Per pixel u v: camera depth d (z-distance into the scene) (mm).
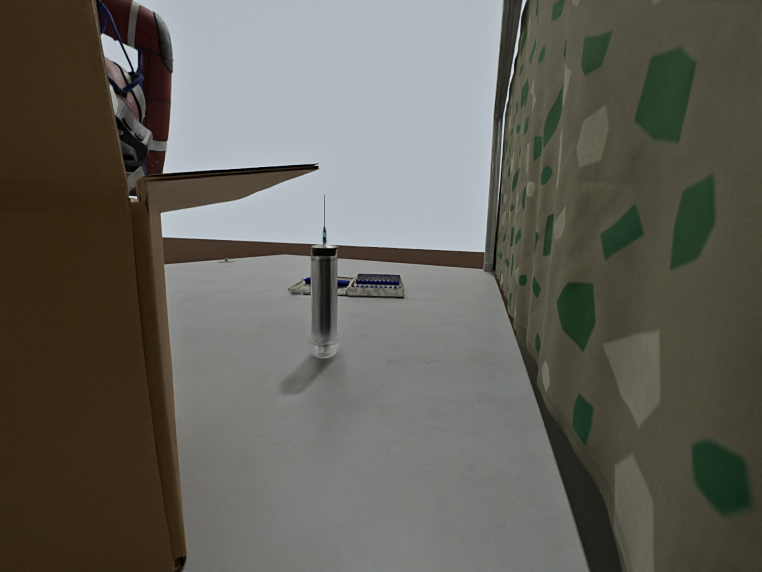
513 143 643
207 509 118
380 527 114
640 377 106
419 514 120
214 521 113
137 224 78
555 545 105
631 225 122
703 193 74
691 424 69
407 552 104
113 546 77
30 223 61
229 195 184
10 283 60
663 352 89
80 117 51
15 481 62
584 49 168
